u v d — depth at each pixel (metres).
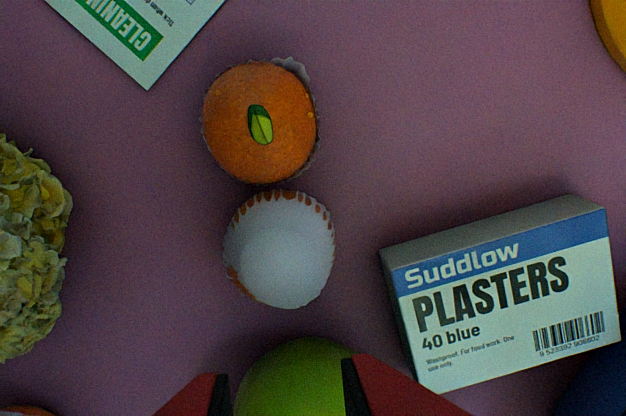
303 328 0.263
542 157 0.249
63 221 0.225
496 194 0.252
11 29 0.216
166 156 0.235
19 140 0.228
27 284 0.193
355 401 0.077
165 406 0.080
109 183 0.236
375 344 0.269
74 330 0.254
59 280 0.207
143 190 0.238
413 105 0.237
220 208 0.243
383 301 0.263
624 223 0.262
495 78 0.237
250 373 0.240
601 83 0.242
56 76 0.222
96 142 0.231
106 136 0.230
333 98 0.234
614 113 0.246
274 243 0.203
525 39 0.234
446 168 0.247
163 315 0.255
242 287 0.218
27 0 0.213
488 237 0.232
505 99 0.240
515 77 0.238
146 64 0.222
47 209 0.210
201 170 0.238
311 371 0.219
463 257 0.229
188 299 0.254
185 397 0.082
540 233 0.229
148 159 0.234
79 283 0.247
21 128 0.226
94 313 0.252
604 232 0.231
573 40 0.235
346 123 0.237
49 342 0.254
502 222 0.243
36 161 0.215
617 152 0.252
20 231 0.196
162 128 0.231
